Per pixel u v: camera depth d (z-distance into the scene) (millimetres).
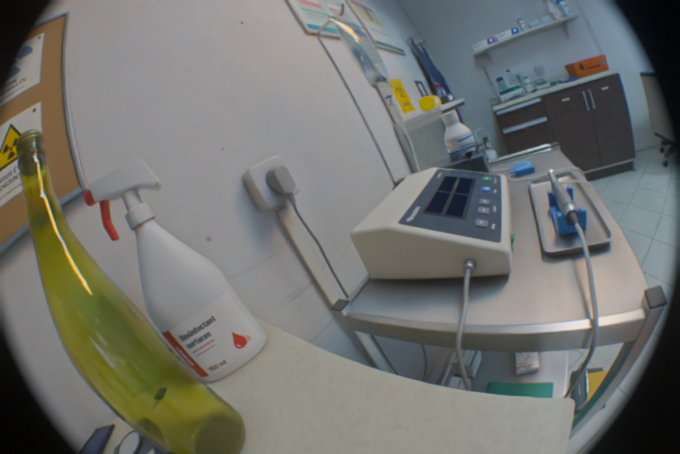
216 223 345
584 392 256
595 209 168
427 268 277
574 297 124
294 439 110
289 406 143
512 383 394
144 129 276
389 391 125
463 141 461
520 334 139
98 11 173
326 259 408
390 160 747
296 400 147
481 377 481
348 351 478
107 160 230
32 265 117
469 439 66
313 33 601
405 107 900
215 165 359
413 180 435
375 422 105
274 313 382
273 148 446
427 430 85
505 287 200
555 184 241
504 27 1247
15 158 95
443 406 95
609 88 644
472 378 497
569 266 155
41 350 91
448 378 548
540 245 212
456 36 1591
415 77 1199
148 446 82
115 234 179
